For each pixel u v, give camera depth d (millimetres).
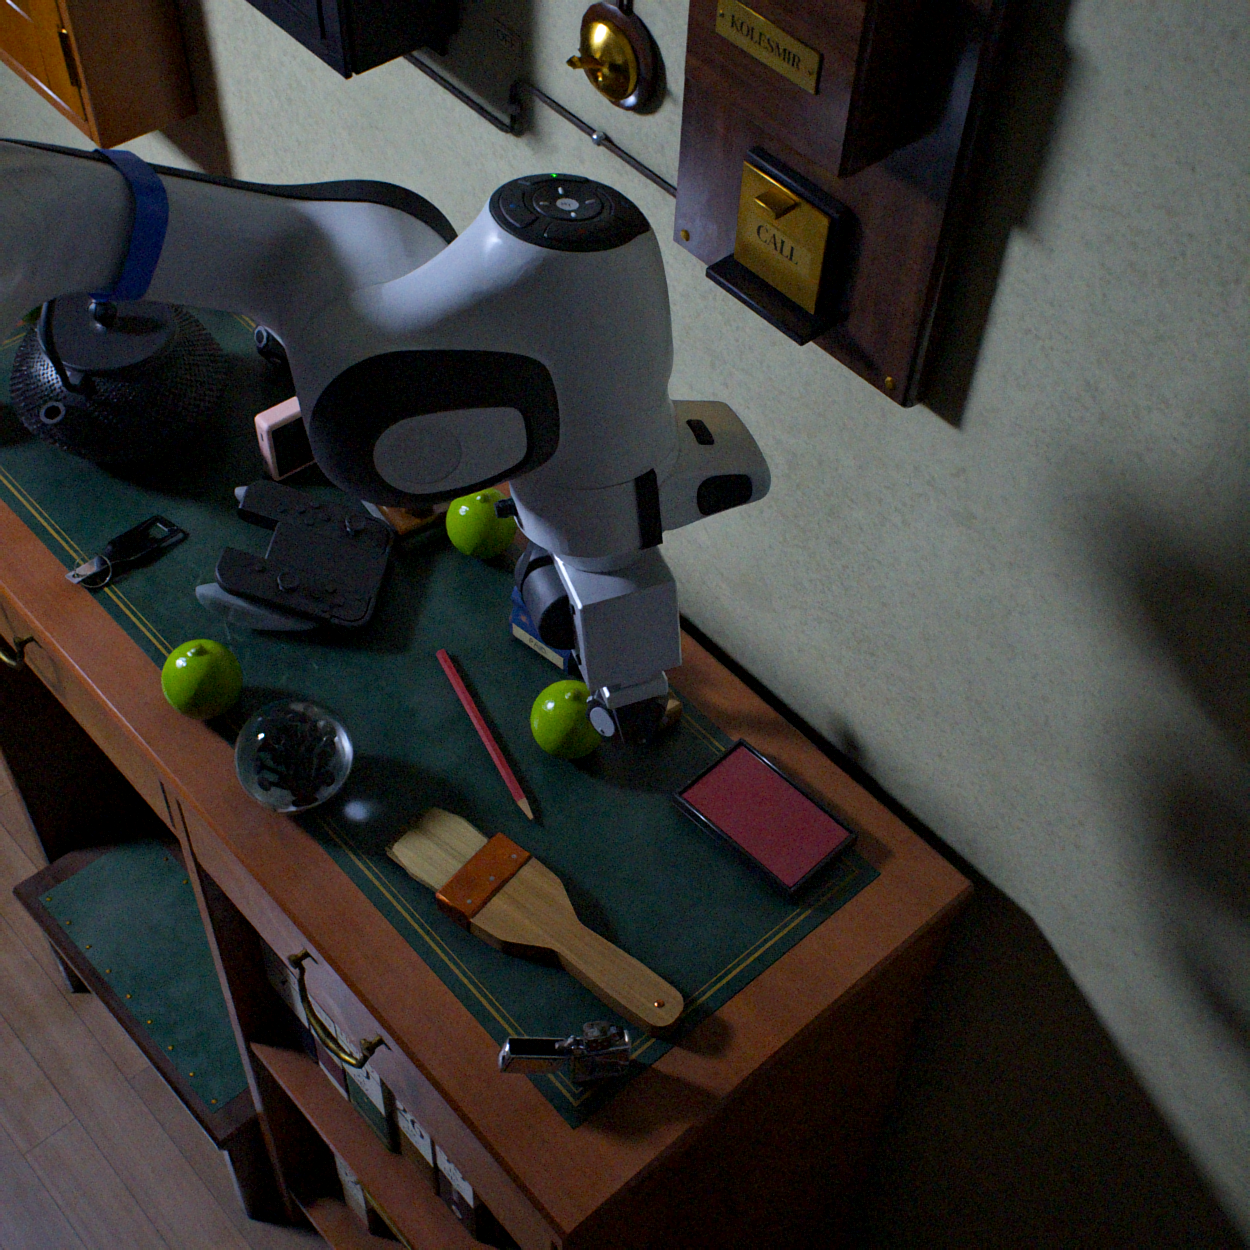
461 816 1184
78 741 1882
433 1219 1494
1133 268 831
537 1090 1062
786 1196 1382
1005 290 901
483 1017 1090
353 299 784
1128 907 1093
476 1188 1190
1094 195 827
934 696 1136
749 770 1205
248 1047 1603
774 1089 1157
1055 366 901
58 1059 2042
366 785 1197
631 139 1081
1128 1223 1293
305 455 1377
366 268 799
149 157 1688
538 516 857
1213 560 887
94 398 1309
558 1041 1047
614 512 844
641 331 784
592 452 821
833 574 1153
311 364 780
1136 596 943
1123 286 841
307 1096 1559
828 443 1083
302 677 1255
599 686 919
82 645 1266
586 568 893
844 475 1088
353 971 1107
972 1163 1437
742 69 876
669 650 919
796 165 942
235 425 1417
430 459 778
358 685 1252
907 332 941
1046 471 946
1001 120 847
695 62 901
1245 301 792
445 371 759
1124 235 825
